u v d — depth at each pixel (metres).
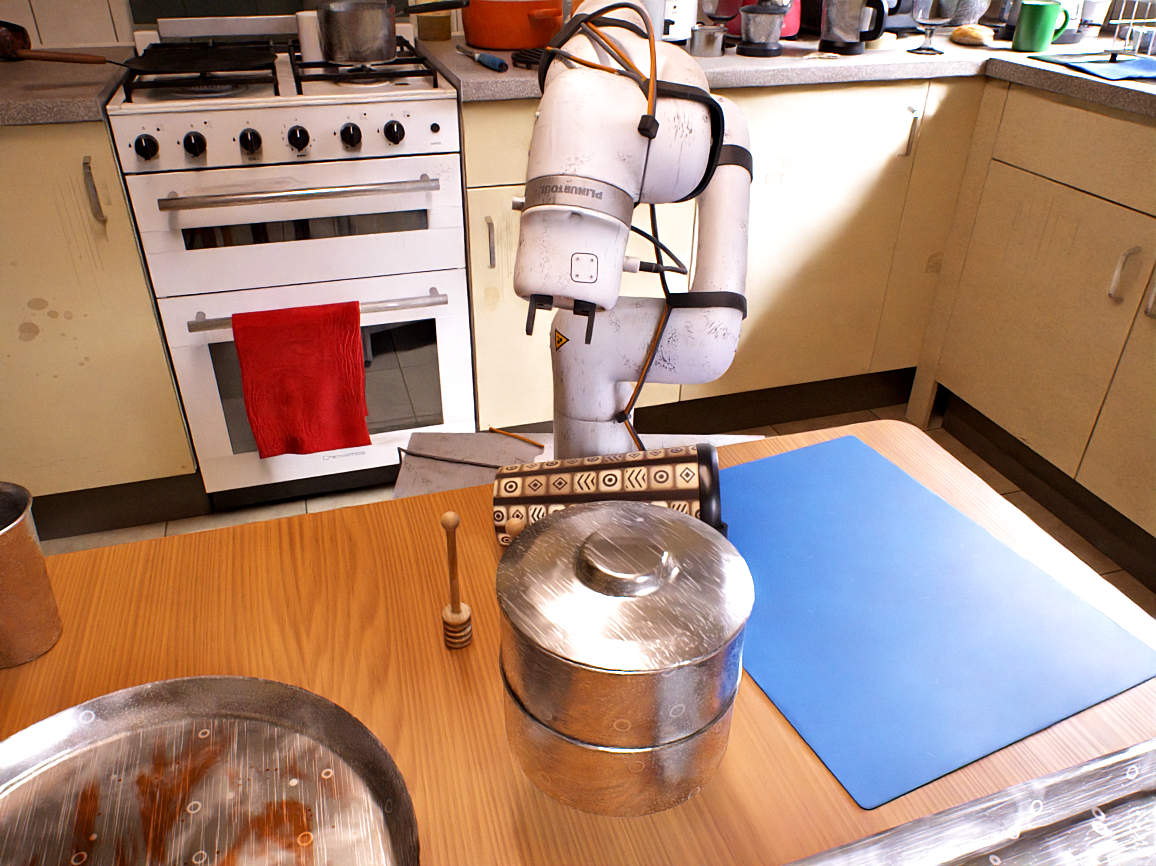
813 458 0.822
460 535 0.722
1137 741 0.550
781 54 1.868
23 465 1.740
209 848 0.483
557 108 0.587
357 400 1.799
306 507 2.011
